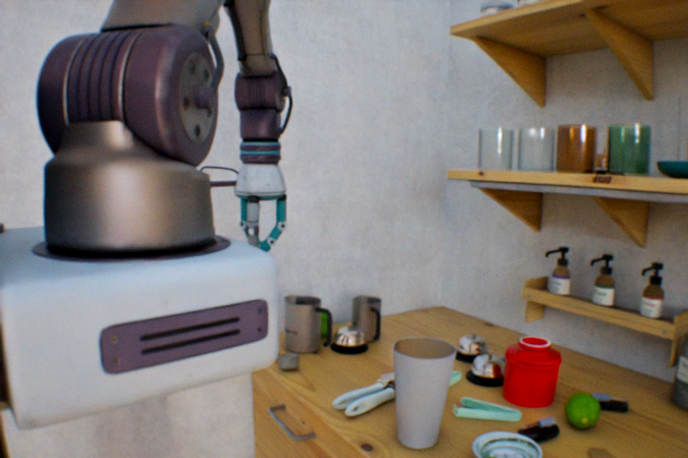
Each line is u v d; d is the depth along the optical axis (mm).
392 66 1262
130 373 249
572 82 1024
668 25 740
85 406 232
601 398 759
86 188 275
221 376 293
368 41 1215
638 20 739
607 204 791
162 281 261
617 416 728
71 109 284
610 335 970
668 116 840
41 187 867
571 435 680
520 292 1186
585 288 1025
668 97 836
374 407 790
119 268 259
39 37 826
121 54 281
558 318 1088
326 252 1223
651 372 886
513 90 1172
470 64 1291
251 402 1160
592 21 744
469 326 1233
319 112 1167
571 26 822
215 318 283
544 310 1115
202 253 308
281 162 1132
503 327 1223
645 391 813
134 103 279
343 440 693
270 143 670
